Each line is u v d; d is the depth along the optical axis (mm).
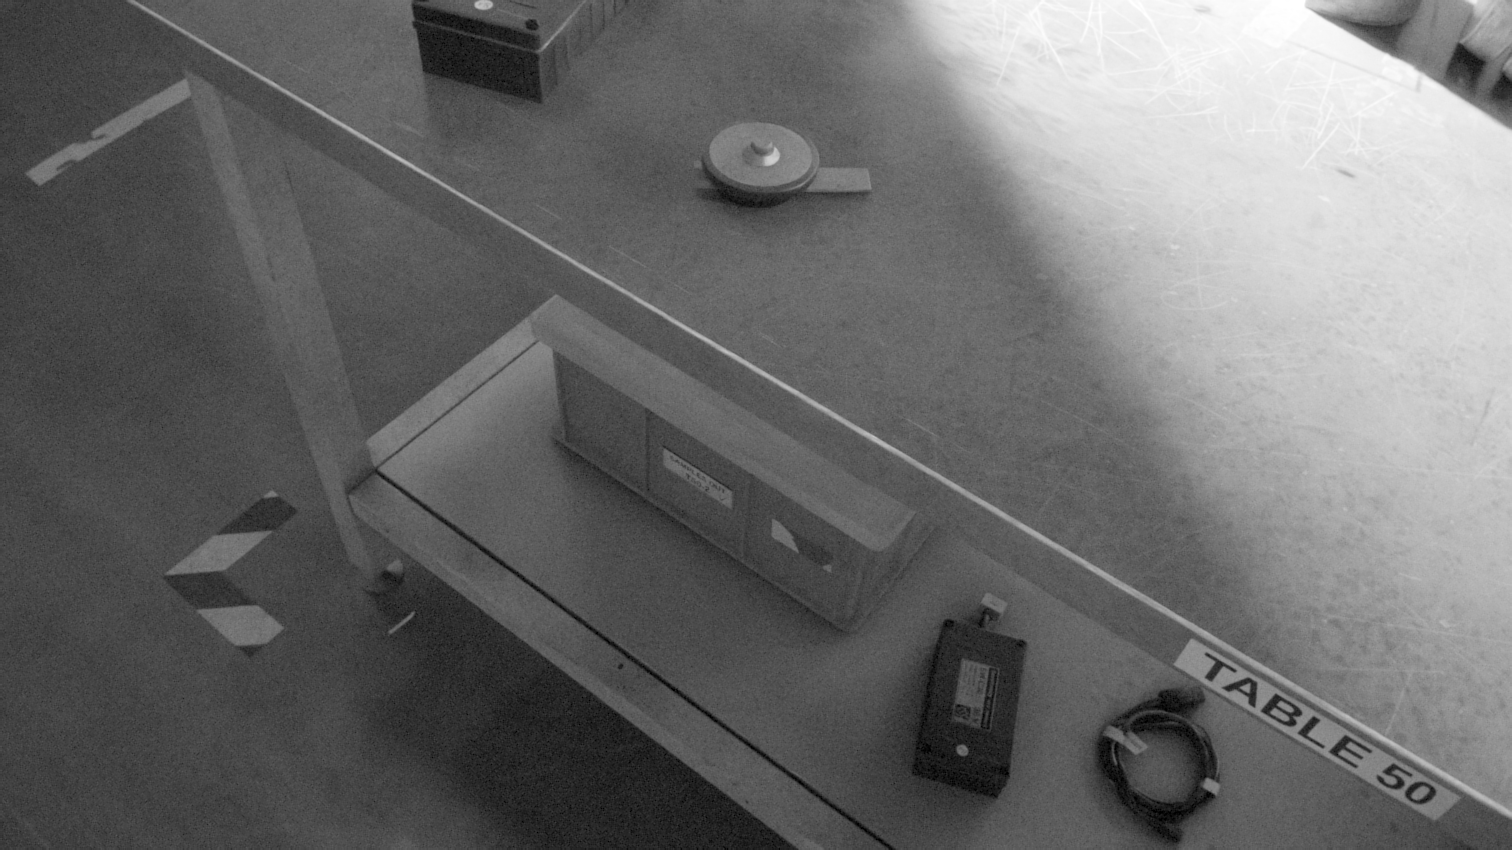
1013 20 753
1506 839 416
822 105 675
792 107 672
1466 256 629
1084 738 1052
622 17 721
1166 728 1056
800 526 1051
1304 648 456
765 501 1062
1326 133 696
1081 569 477
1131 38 749
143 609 1280
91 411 1457
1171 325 573
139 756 1166
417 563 1348
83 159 1782
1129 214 629
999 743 995
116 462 1409
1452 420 545
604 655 1074
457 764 1194
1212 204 640
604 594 1114
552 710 1241
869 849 974
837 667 1081
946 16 750
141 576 1308
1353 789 1033
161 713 1201
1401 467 523
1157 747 1051
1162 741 1056
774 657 1083
